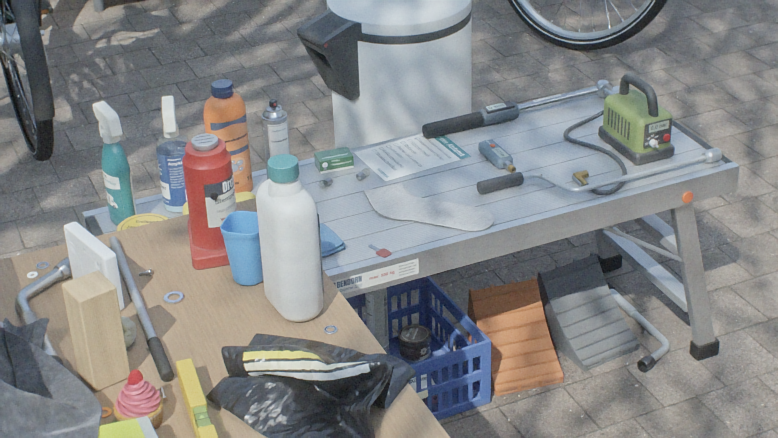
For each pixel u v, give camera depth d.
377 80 3.149
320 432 1.720
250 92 4.382
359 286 2.567
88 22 4.939
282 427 1.746
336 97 3.278
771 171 3.820
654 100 2.803
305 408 1.776
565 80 4.380
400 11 3.108
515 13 4.875
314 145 4.050
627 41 4.630
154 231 2.183
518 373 3.015
